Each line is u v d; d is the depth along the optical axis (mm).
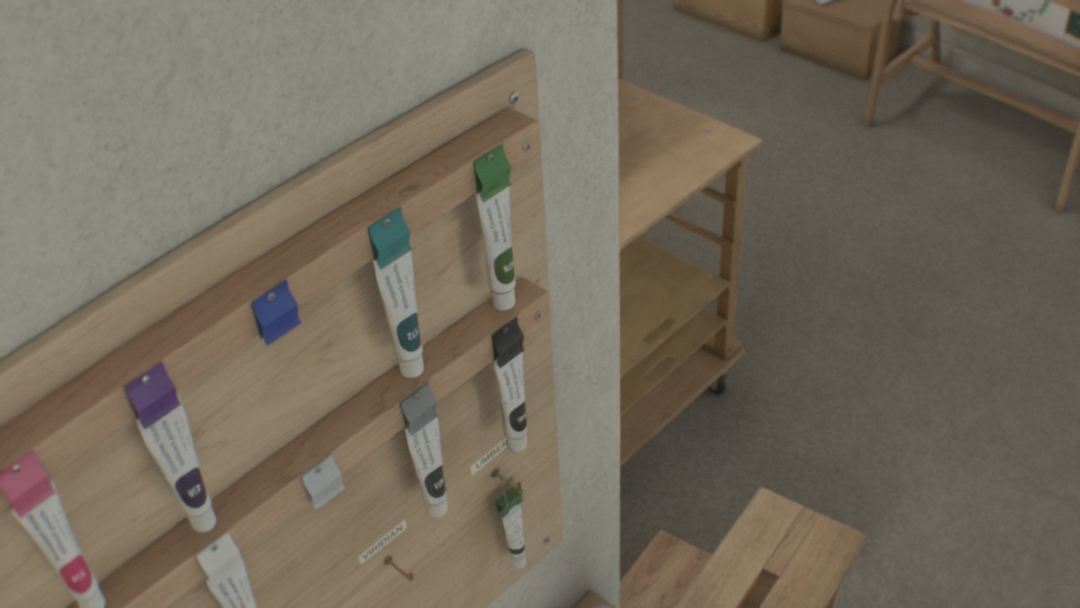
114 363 596
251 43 601
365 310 754
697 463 2512
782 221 3153
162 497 681
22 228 538
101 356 598
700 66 3816
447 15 707
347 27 649
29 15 487
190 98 587
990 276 2945
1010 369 2680
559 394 1021
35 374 567
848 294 2913
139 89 558
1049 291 2890
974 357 2718
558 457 1044
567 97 839
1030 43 3155
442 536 952
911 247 3048
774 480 2464
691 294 2417
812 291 2927
